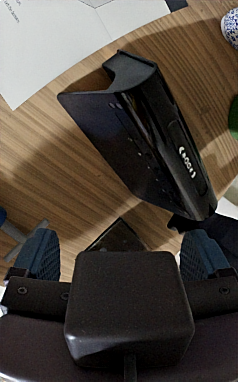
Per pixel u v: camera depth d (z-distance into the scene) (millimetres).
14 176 216
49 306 81
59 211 258
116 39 207
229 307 80
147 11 204
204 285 94
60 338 67
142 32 216
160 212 339
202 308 82
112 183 277
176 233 381
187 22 232
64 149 232
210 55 269
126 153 212
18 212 233
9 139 200
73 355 54
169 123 162
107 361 54
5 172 210
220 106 314
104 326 52
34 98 196
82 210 272
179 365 57
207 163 348
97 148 245
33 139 212
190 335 51
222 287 91
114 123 181
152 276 70
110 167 267
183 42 243
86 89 217
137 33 214
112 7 186
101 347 51
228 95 313
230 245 275
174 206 245
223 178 386
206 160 344
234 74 303
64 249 282
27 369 51
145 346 51
